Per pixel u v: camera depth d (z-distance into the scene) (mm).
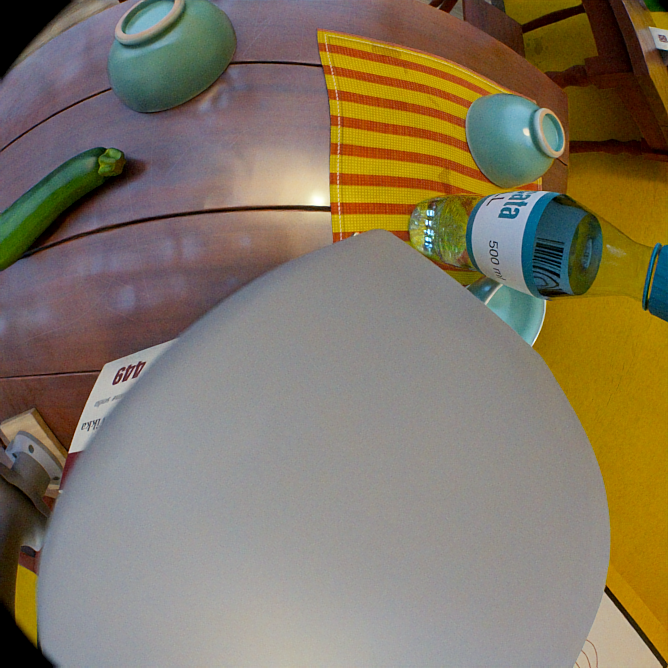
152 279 170
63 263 123
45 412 153
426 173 208
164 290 178
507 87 181
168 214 155
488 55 156
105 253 142
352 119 167
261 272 203
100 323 162
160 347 189
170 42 57
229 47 95
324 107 157
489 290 203
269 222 188
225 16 69
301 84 141
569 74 219
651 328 476
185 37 61
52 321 134
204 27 63
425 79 162
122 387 152
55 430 166
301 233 200
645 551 337
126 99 81
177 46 63
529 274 116
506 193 129
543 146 157
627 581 343
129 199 134
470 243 152
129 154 117
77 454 100
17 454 111
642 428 493
